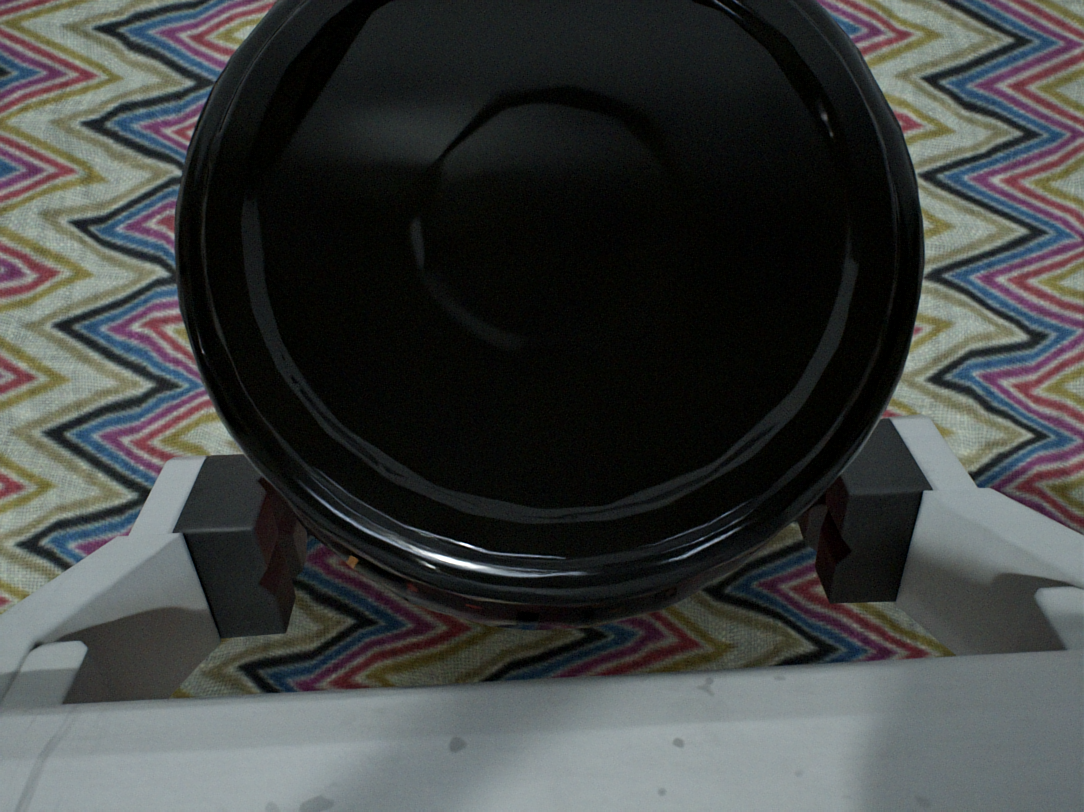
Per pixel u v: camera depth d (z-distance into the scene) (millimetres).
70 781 67
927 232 218
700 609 202
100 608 96
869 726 68
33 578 201
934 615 108
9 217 216
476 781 66
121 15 225
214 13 226
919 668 73
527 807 64
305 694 74
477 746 68
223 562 107
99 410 208
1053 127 224
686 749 67
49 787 67
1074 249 218
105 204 216
